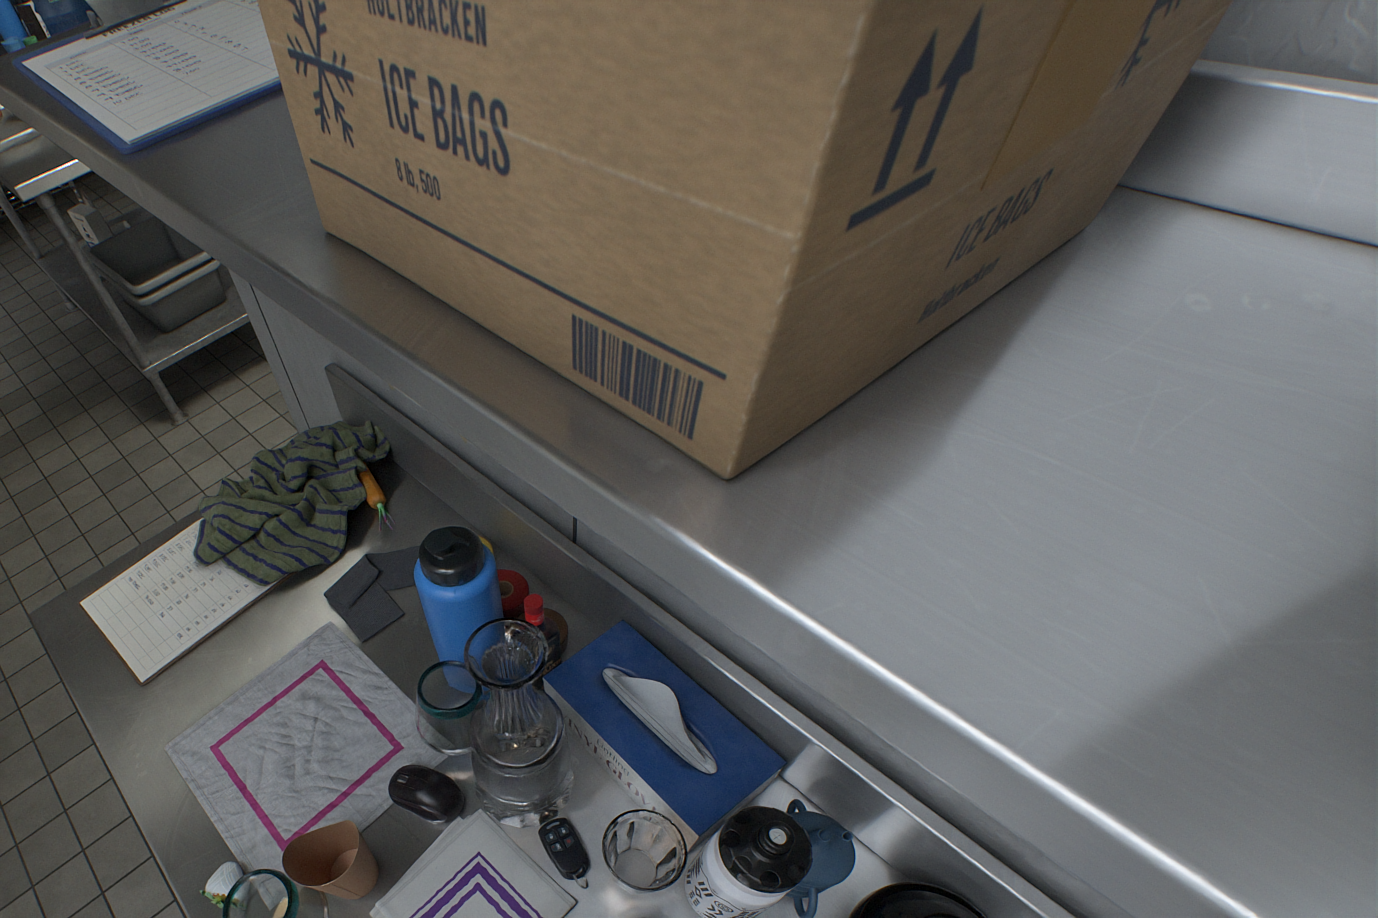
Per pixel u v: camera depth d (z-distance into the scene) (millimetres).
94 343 3098
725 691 675
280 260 311
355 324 277
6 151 2049
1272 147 215
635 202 164
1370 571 156
